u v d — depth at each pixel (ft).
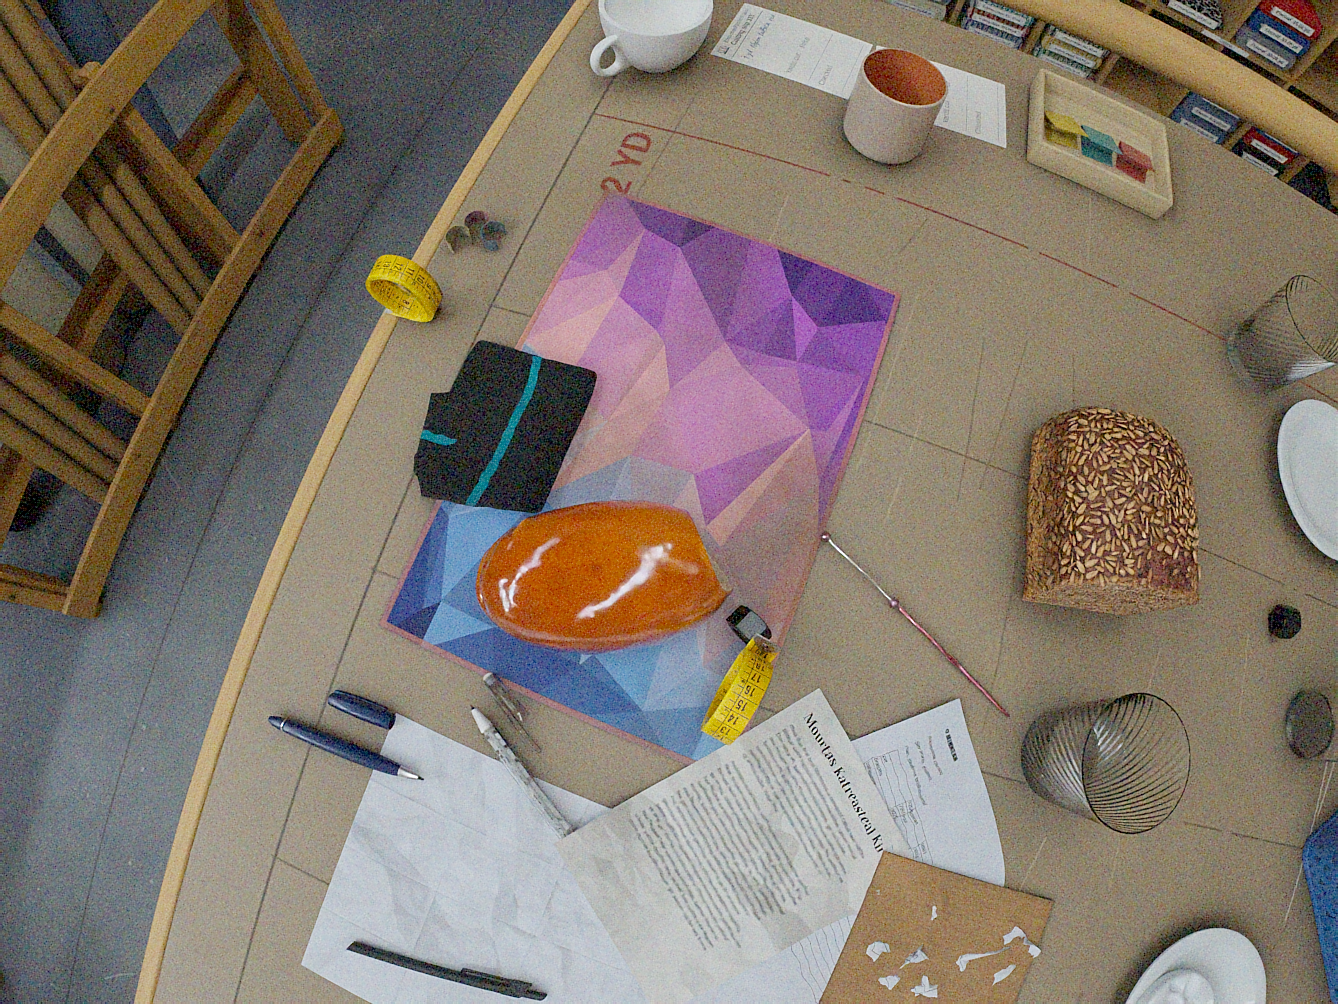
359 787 1.429
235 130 5.585
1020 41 5.354
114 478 4.227
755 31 2.028
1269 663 1.511
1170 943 1.327
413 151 5.451
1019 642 1.530
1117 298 1.786
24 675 4.237
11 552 4.489
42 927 3.728
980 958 1.323
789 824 1.422
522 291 1.746
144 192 3.792
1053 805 1.430
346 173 5.397
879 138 1.769
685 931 1.359
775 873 1.393
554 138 1.886
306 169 5.112
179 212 4.348
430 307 1.630
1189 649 1.524
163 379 4.426
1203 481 1.643
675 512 1.374
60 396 3.686
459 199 1.826
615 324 1.716
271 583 1.544
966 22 5.406
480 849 1.401
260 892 1.354
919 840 1.412
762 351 1.702
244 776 1.424
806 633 1.534
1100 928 1.347
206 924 1.325
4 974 3.584
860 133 1.800
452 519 1.584
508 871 1.390
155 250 4.090
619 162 1.861
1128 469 1.311
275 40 4.220
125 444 4.449
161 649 4.339
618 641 1.327
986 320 1.749
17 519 4.348
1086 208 1.872
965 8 5.439
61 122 2.787
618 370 1.684
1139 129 1.941
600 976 1.332
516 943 1.348
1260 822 1.400
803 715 1.485
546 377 1.630
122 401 4.199
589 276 1.752
